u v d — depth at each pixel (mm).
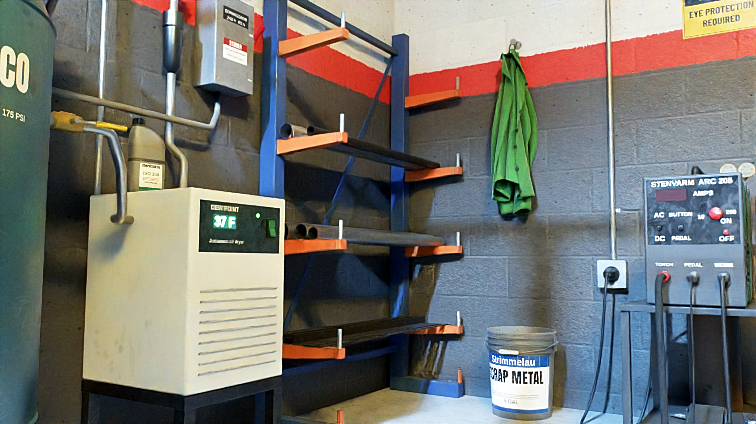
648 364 2793
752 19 2673
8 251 1080
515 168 2991
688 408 2094
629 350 1984
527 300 3099
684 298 1914
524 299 3107
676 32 2828
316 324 2919
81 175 1964
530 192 3014
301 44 2528
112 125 1507
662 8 2866
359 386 3193
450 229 3343
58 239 1894
